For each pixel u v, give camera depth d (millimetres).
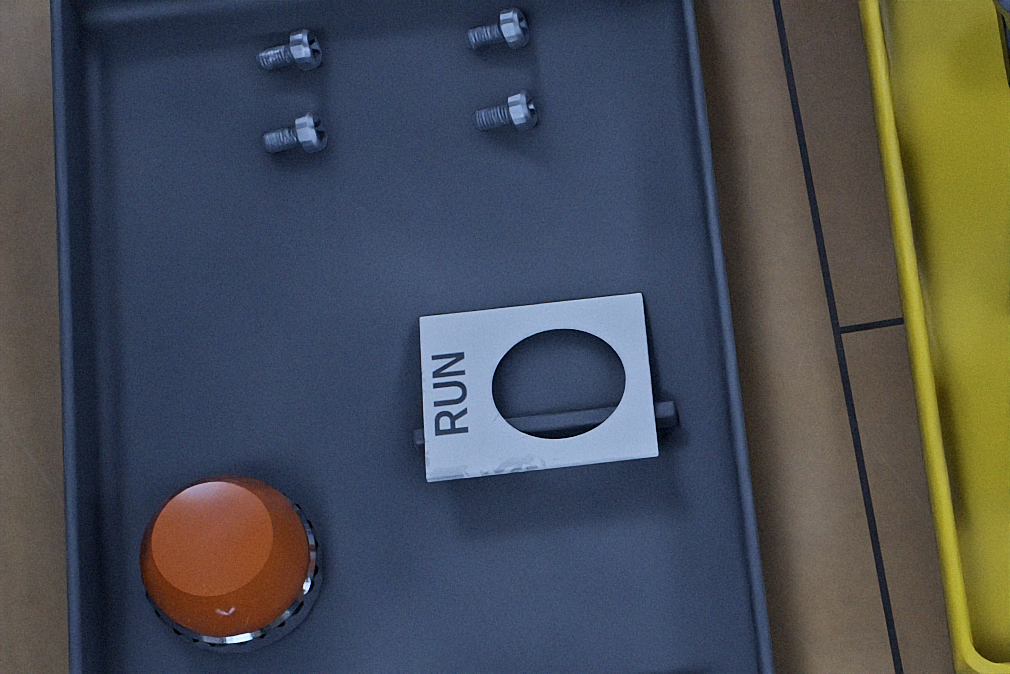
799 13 536
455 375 498
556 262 514
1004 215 517
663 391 504
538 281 512
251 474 498
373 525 495
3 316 513
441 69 528
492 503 496
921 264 513
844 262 517
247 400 504
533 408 503
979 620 489
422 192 519
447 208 518
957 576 472
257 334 508
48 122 528
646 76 528
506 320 506
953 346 508
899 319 513
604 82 527
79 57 523
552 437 499
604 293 511
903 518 499
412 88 527
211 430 501
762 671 468
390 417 502
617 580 491
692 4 515
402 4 533
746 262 517
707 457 500
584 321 505
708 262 511
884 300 514
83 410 491
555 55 529
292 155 522
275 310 510
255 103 525
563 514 496
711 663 486
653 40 531
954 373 506
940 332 509
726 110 529
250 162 521
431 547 493
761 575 474
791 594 494
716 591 490
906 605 493
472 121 524
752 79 531
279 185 519
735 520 494
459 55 529
